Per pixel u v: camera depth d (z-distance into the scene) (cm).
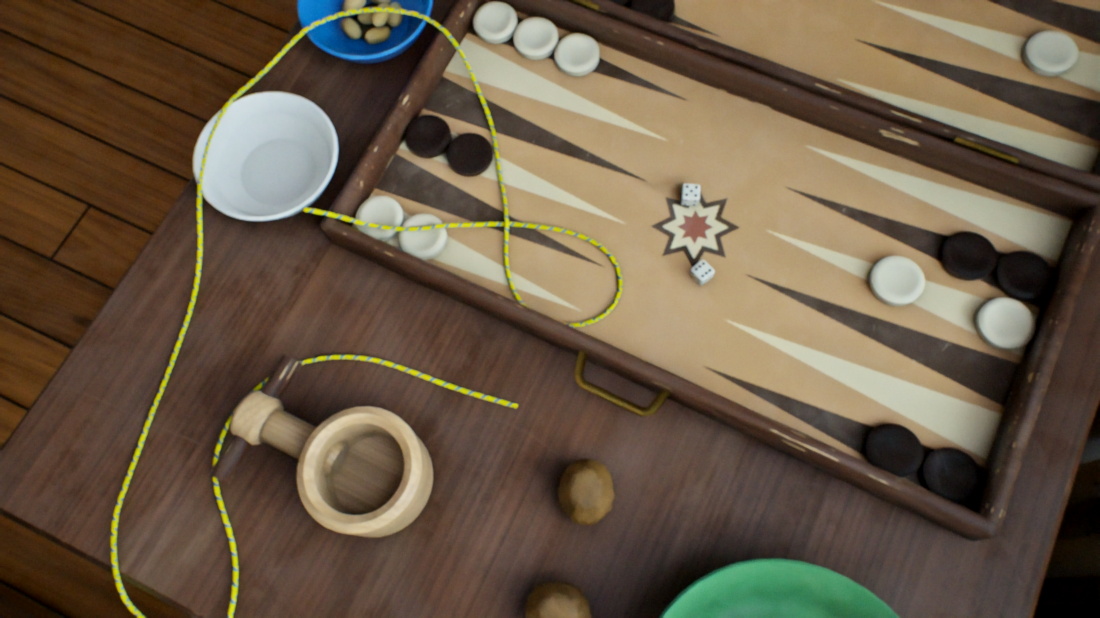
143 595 122.1
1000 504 53.8
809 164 64.2
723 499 57.7
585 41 67.7
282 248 65.2
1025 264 60.2
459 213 64.5
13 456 61.3
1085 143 63.5
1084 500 70.7
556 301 61.9
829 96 63.7
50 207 141.8
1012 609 54.9
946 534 56.4
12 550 125.0
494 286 62.5
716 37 68.1
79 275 137.8
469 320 62.6
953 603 55.1
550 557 57.1
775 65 64.3
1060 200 60.7
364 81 69.5
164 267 65.2
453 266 63.1
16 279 138.1
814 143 64.7
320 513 53.4
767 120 65.5
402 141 66.6
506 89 67.6
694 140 65.3
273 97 65.8
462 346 62.0
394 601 56.8
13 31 152.8
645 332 60.8
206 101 146.7
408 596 56.9
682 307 61.2
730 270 61.9
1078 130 63.9
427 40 70.4
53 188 143.3
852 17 67.9
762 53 67.4
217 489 59.5
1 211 142.0
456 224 63.2
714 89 66.6
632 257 62.6
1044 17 66.9
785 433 55.7
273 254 65.1
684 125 65.8
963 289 60.6
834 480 57.8
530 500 58.4
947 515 53.9
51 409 62.2
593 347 58.2
